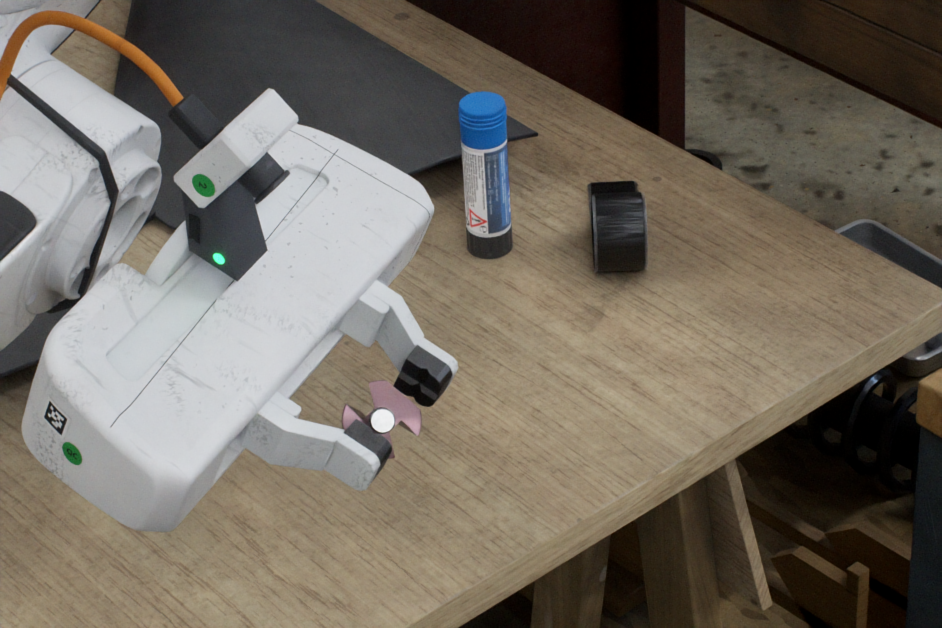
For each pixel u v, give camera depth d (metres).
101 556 1.121
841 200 2.742
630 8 2.374
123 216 0.921
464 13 2.224
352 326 0.920
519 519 1.127
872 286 1.269
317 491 1.152
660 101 2.403
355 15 1.550
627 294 1.275
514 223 1.338
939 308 1.255
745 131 2.879
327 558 1.111
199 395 0.843
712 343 1.235
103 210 0.876
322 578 1.100
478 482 1.152
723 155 2.836
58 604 1.095
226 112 1.387
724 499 1.369
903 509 1.990
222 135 0.825
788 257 1.296
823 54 1.323
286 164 0.934
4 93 0.875
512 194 1.363
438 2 2.195
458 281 1.293
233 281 0.888
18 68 0.884
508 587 1.110
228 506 1.146
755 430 1.189
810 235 1.312
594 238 1.273
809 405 1.212
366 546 1.117
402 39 1.520
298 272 0.898
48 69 0.892
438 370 0.901
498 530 1.122
